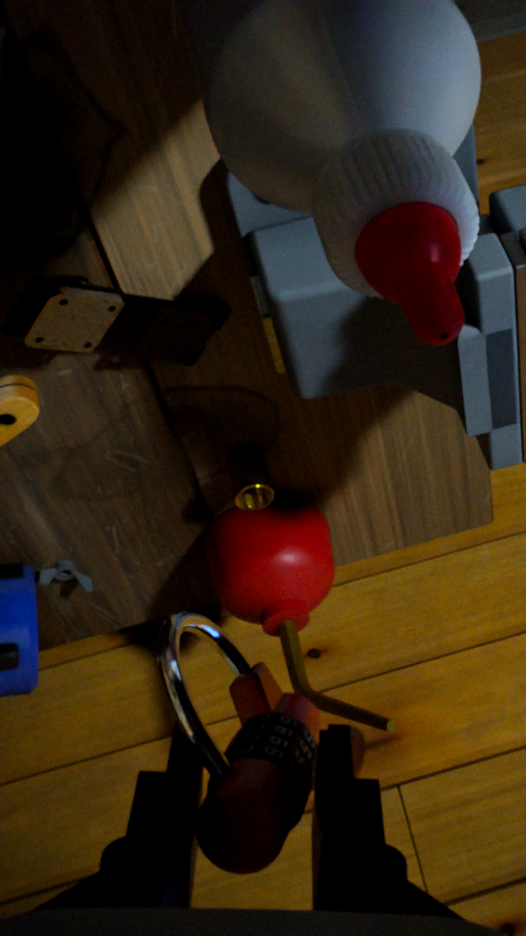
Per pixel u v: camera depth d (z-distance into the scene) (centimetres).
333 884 23.1
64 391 65.7
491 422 57.1
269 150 34.4
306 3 33.1
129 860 22.6
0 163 54.0
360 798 25.6
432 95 33.8
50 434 67.9
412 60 33.5
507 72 133.3
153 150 55.5
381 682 84.8
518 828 76.6
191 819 23.5
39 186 55.3
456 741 81.1
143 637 90.3
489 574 89.7
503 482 95.3
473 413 56.2
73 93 52.3
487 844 76.2
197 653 88.3
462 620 87.3
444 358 56.2
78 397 66.3
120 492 73.3
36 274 59.2
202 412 69.8
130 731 84.8
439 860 75.9
